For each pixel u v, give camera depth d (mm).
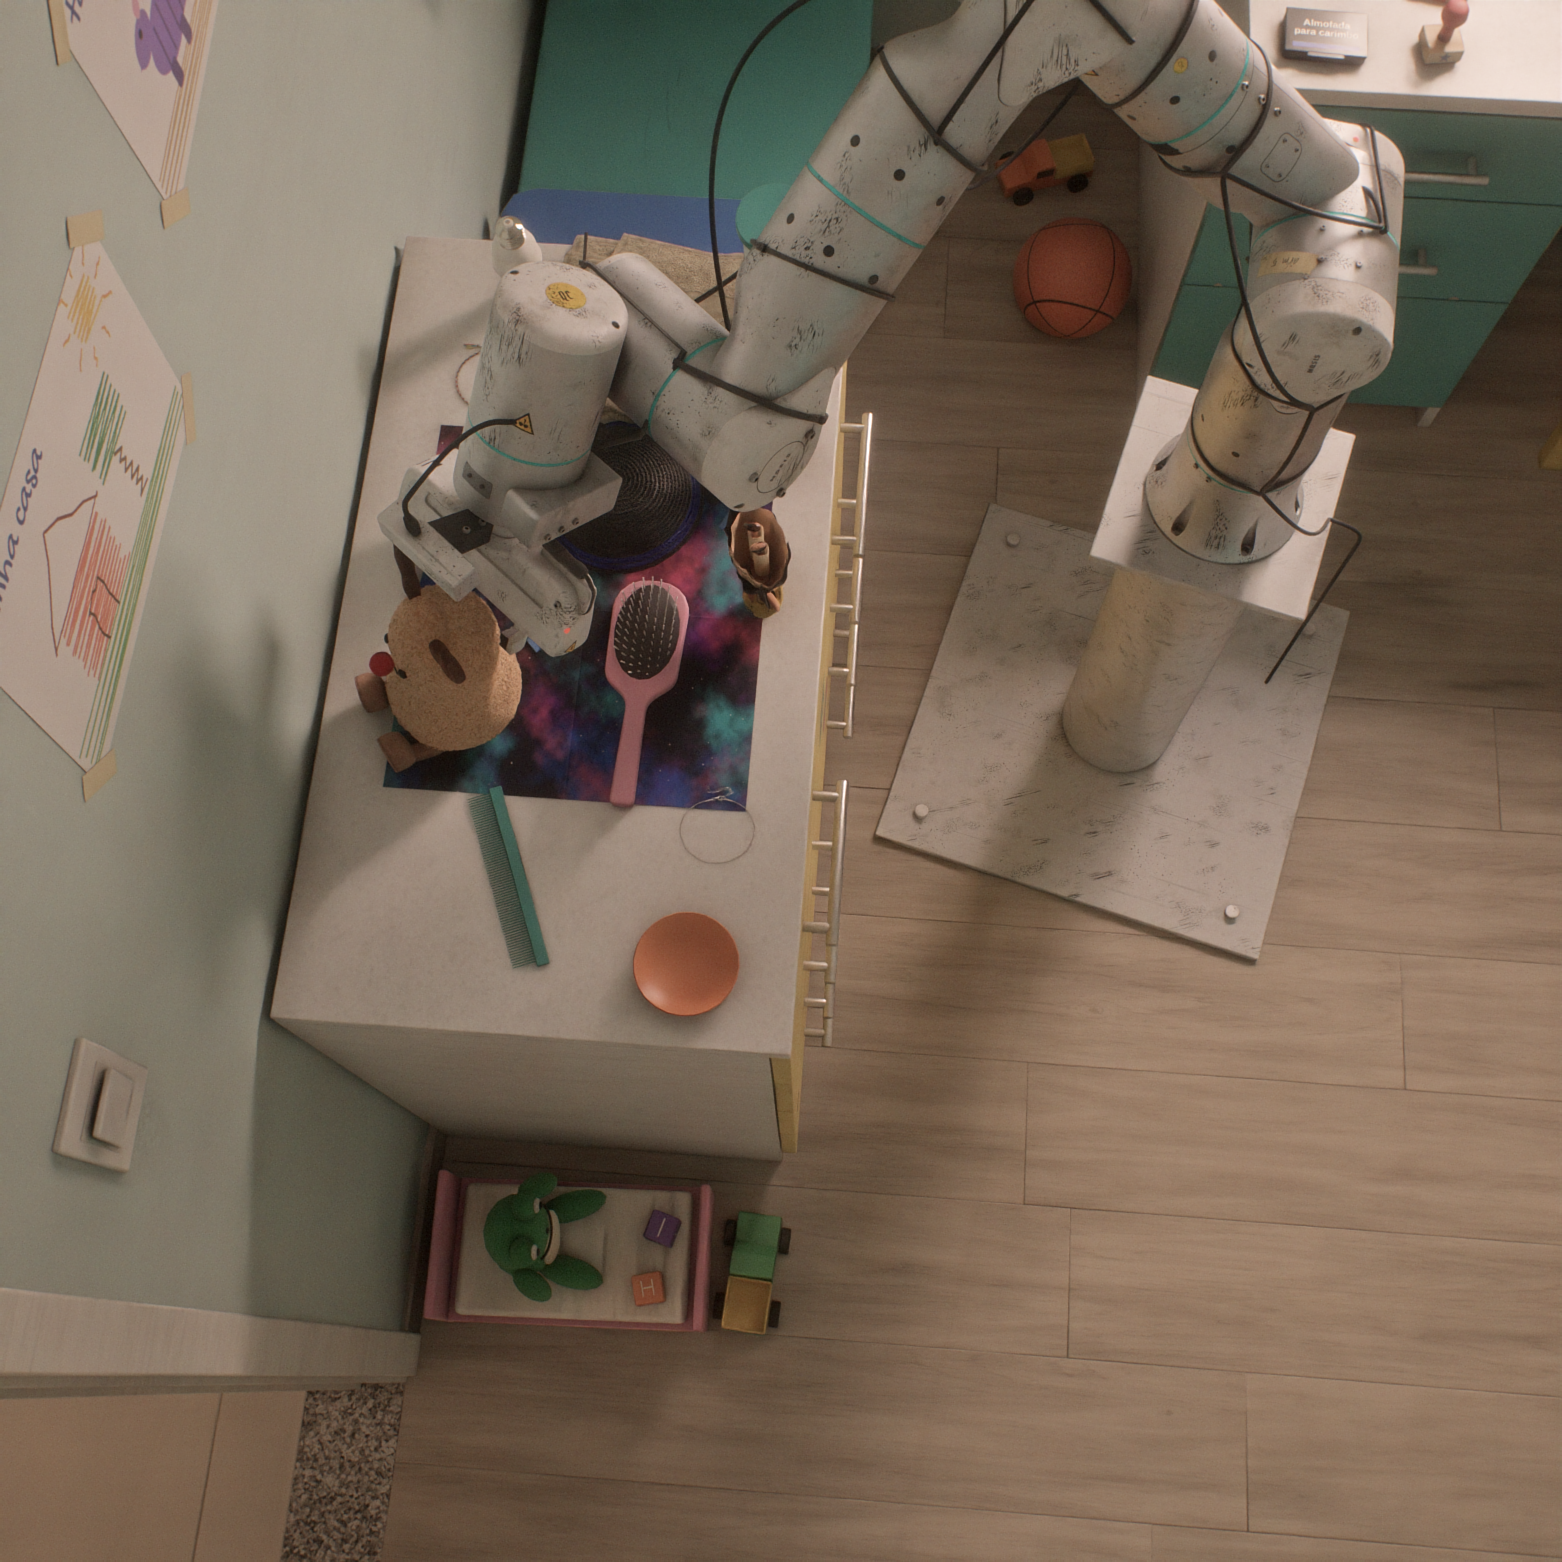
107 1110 1176
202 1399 2175
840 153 1234
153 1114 1302
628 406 1352
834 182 1236
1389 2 1973
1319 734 2448
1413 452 2592
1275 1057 2299
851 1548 2110
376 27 1673
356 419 1695
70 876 1135
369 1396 2173
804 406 1302
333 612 1663
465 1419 2163
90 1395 1357
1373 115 1966
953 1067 2300
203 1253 1428
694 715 1611
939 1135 2271
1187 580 1787
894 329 2673
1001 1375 2173
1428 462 2587
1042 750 2431
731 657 1630
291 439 1509
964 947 2353
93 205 1103
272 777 1519
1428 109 1951
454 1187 2159
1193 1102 2281
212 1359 1433
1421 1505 2119
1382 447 2596
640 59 2304
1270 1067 2295
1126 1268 2213
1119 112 1352
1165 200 2477
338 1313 1846
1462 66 1942
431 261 1779
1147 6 1191
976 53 1192
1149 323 2548
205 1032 1398
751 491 1329
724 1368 2180
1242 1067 2295
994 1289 2207
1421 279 2241
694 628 1640
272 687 1503
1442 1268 2209
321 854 1572
